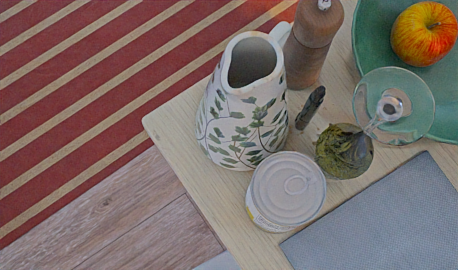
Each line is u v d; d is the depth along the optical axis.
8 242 1.324
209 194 0.633
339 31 0.693
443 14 0.624
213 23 1.493
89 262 1.323
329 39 0.538
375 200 0.631
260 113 0.489
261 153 0.590
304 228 0.621
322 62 0.606
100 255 1.328
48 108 1.416
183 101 0.662
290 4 1.514
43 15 1.484
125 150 1.393
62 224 1.344
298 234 0.619
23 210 1.345
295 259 0.611
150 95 1.433
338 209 0.627
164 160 1.394
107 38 1.472
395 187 0.636
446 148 0.656
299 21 0.521
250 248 0.619
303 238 0.618
